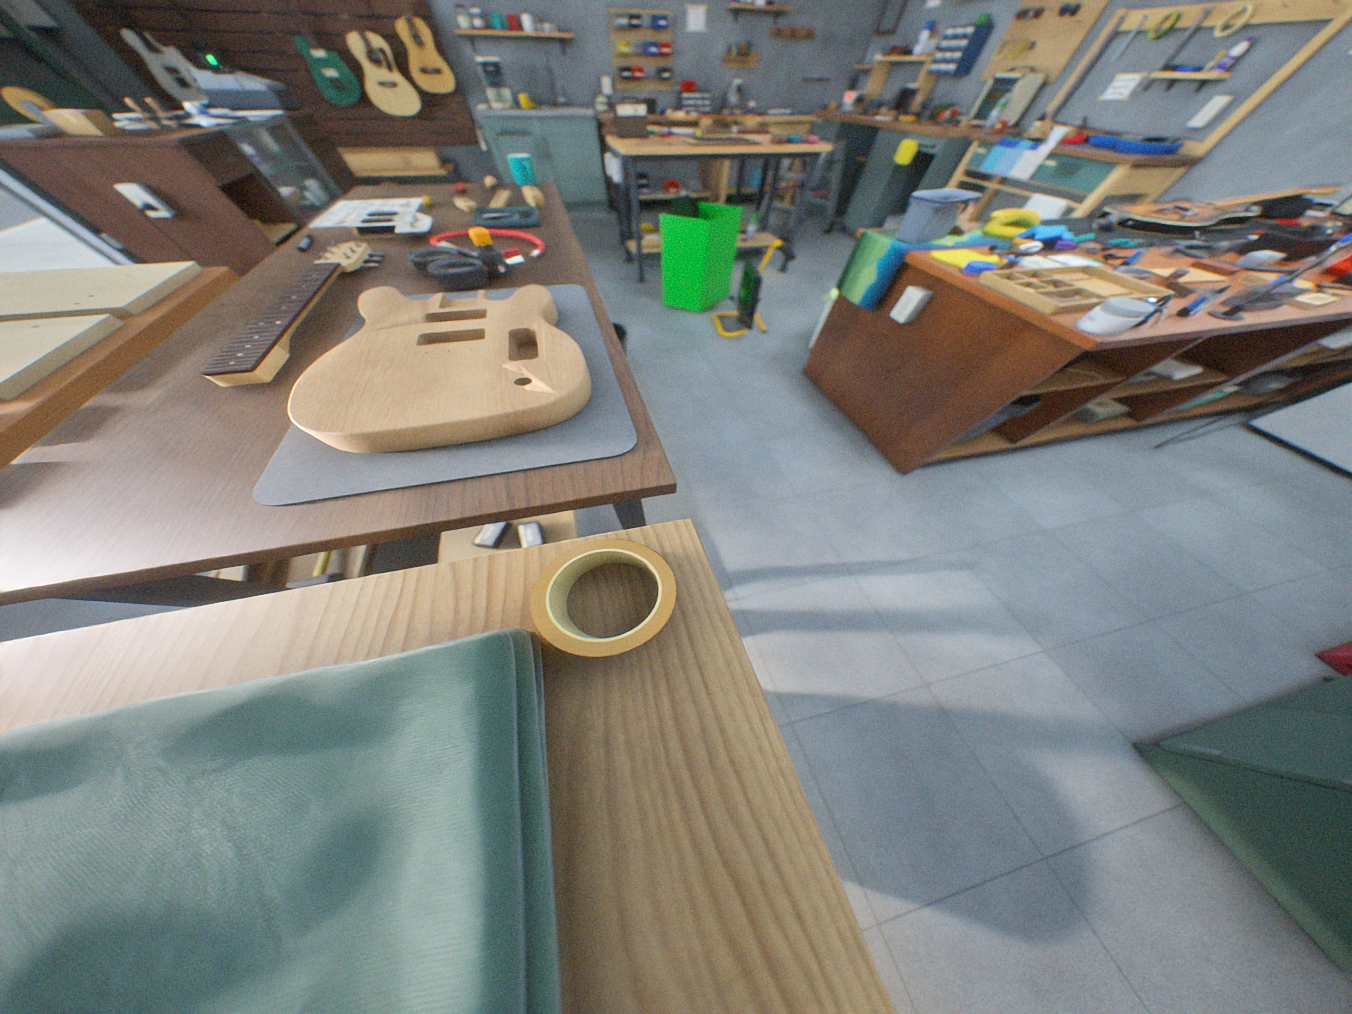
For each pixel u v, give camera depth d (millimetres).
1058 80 2227
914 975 624
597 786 209
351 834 159
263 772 171
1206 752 724
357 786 169
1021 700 902
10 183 2080
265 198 1723
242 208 1738
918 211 1069
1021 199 2561
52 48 2426
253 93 1938
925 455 1275
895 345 1268
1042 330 851
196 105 1879
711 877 186
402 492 351
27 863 151
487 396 385
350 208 1035
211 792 166
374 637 262
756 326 2208
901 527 1241
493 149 3154
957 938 651
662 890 183
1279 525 1269
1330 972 632
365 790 168
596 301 645
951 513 1284
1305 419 1464
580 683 244
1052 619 1038
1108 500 1334
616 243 3222
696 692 242
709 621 273
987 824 751
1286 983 624
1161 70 1867
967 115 2566
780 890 184
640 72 3153
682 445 1498
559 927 175
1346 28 1434
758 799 206
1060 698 906
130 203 1420
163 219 1483
